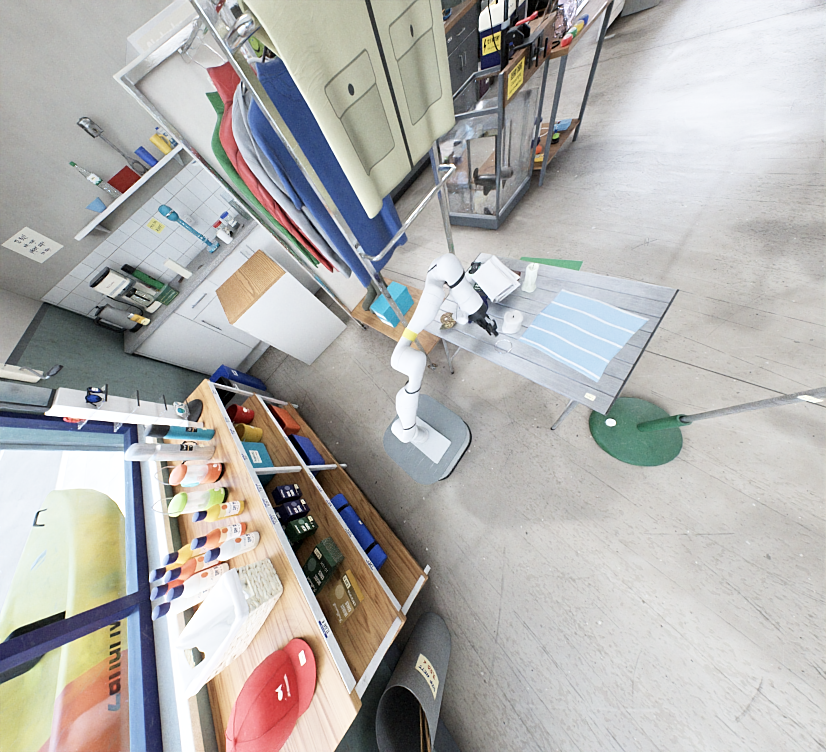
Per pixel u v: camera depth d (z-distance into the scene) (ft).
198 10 1.113
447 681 3.235
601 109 7.260
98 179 4.966
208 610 2.027
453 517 4.052
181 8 4.052
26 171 4.545
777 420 3.116
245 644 2.074
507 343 2.664
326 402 6.345
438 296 1.924
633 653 2.758
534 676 2.965
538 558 3.421
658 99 6.512
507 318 2.552
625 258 4.888
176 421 3.845
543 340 2.503
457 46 8.229
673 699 2.535
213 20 1.138
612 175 5.971
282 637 2.059
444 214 3.162
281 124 1.502
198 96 2.888
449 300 3.295
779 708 2.300
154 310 6.067
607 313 2.372
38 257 5.070
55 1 4.043
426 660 2.763
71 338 4.961
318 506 3.582
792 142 4.611
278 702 1.684
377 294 5.845
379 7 1.343
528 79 4.490
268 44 1.194
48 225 4.981
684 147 5.512
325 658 1.875
